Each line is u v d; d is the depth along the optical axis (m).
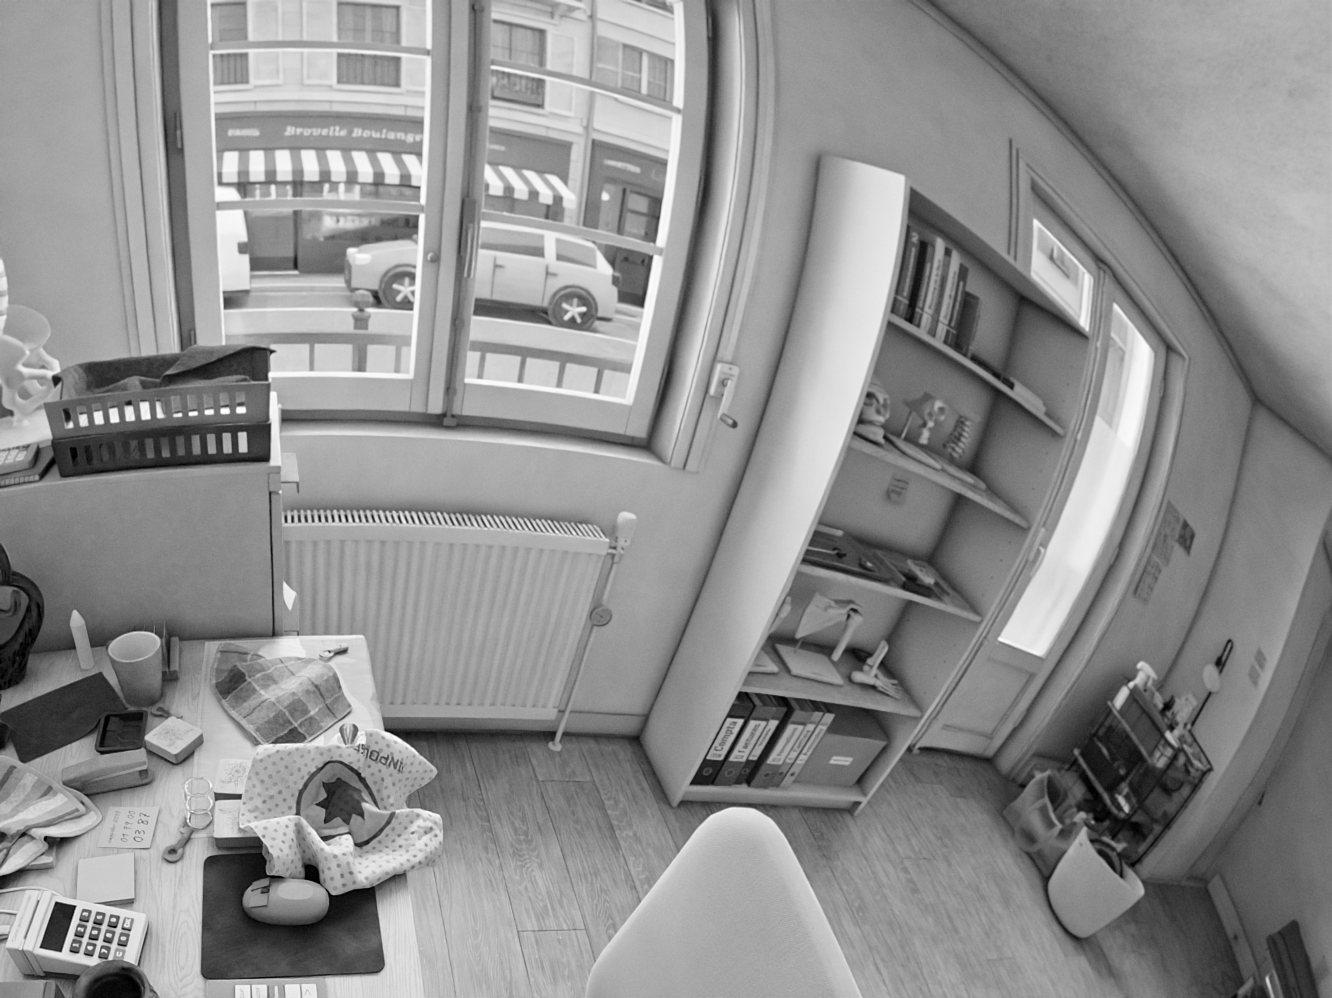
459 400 1.385
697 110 0.642
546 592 1.637
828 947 0.532
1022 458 0.941
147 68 0.656
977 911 1.785
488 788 2.032
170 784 1.012
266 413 0.894
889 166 0.500
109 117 0.750
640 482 1.456
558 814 1.977
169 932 0.871
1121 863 1.506
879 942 1.723
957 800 2.081
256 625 1.204
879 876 1.861
